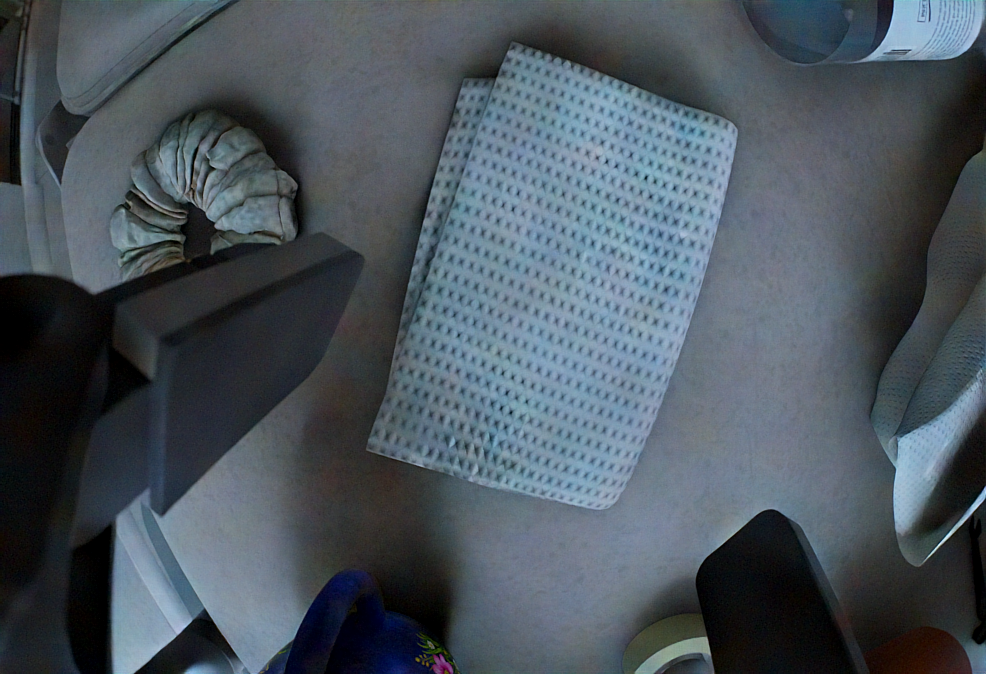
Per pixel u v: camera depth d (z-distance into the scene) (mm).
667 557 172
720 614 59
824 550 164
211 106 172
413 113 162
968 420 89
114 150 181
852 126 140
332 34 163
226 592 205
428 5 157
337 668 125
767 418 161
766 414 161
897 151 138
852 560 163
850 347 153
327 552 188
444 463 145
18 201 786
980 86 120
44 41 834
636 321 142
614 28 149
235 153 150
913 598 160
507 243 144
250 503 191
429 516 180
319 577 191
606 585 176
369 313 173
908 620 161
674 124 132
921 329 125
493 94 137
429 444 145
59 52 188
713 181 130
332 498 184
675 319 138
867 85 135
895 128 136
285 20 166
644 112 132
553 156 139
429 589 185
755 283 156
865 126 139
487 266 146
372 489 181
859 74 135
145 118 178
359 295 172
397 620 171
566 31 151
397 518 182
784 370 158
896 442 112
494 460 149
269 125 169
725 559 66
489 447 149
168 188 157
